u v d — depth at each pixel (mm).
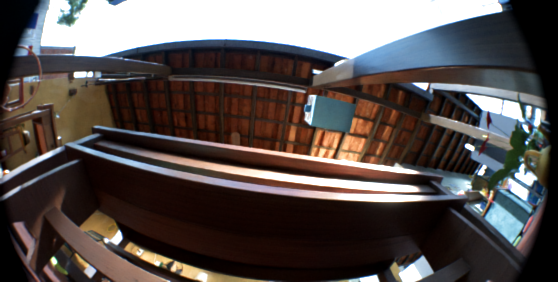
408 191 596
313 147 3007
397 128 2545
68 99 1393
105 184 371
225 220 383
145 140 630
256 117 2732
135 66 1285
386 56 492
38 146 587
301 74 2314
